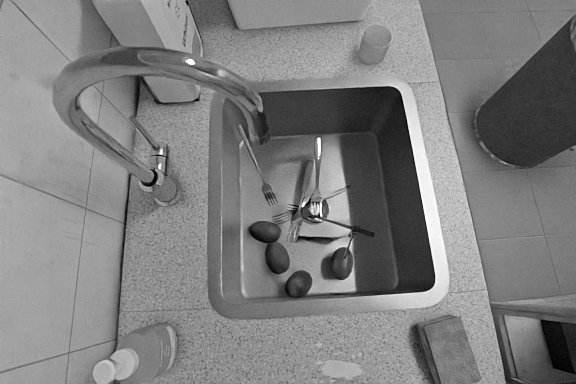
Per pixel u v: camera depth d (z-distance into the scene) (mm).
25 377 337
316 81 644
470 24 1809
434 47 1761
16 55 352
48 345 374
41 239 377
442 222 556
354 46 672
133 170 439
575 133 1189
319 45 674
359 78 645
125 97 609
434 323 477
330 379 484
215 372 489
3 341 314
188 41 561
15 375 324
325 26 689
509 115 1348
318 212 766
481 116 1555
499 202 1487
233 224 678
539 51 1203
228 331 507
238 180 785
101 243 503
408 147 617
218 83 267
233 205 692
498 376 481
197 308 519
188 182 585
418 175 581
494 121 1446
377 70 653
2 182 327
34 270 362
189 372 489
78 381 422
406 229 652
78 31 469
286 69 656
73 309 425
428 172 583
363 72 652
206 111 629
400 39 677
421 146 599
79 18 472
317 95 661
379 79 644
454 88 1679
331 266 693
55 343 386
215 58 667
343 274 680
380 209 769
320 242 747
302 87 640
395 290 684
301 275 677
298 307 516
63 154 425
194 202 573
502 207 1480
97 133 346
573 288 1364
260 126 342
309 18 672
